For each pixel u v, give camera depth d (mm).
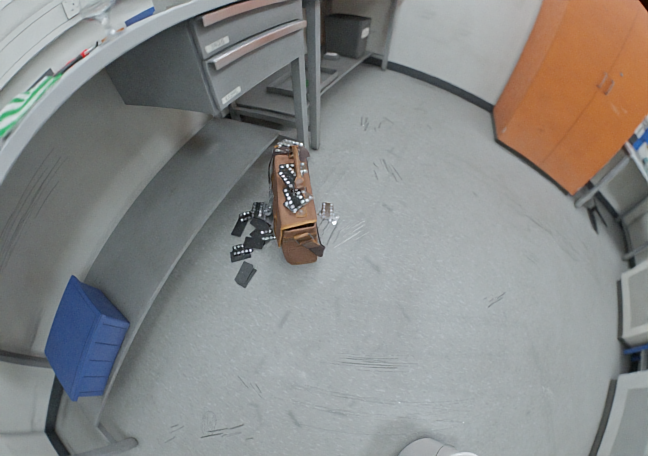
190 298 915
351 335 852
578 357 678
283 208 705
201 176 952
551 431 536
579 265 911
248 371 801
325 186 1127
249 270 952
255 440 686
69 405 631
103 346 563
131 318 700
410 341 832
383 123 1339
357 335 851
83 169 611
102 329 553
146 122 804
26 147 313
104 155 683
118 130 689
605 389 507
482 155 1252
